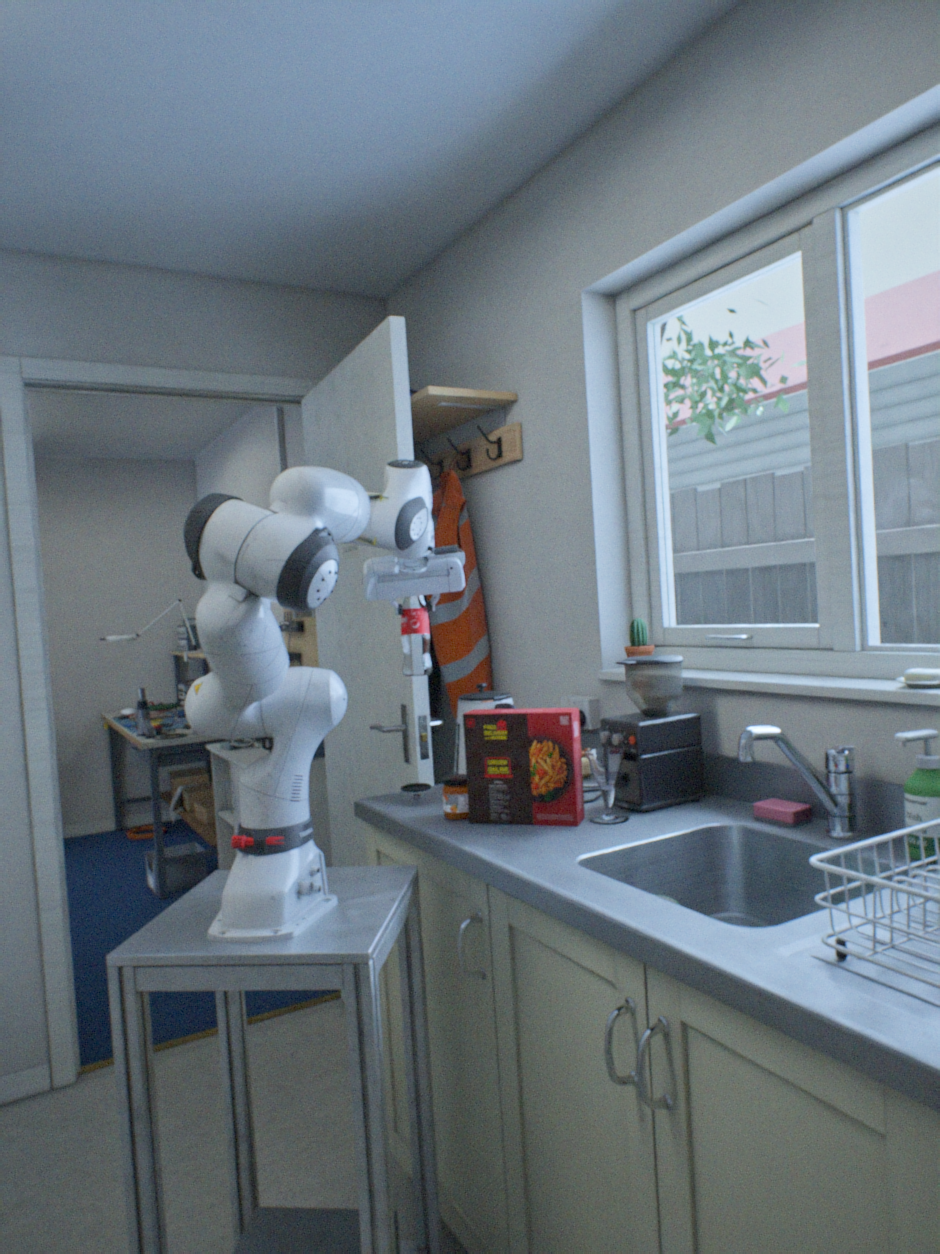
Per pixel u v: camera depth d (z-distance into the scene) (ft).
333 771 9.169
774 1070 3.032
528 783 5.279
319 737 4.534
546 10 5.166
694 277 6.119
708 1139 3.388
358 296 9.660
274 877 4.282
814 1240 2.961
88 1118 7.580
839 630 5.267
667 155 5.805
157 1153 4.175
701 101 5.510
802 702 5.145
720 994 3.141
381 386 7.048
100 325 8.345
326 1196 6.383
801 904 4.663
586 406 6.757
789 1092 3.012
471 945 5.031
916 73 4.278
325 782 11.353
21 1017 7.996
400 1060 6.100
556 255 6.962
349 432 7.885
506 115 6.261
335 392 8.185
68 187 6.905
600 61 5.694
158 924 4.438
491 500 8.108
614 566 6.868
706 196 5.529
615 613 6.872
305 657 13.110
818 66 4.755
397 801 6.158
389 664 7.338
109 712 17.994
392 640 7.229
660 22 5.339
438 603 7.984
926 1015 2.764
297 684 4.449
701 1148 3.427
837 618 5.274
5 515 7.943
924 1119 2.537
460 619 7.978
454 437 8.649
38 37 5.130
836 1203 2.869
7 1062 7.939
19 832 7.992
